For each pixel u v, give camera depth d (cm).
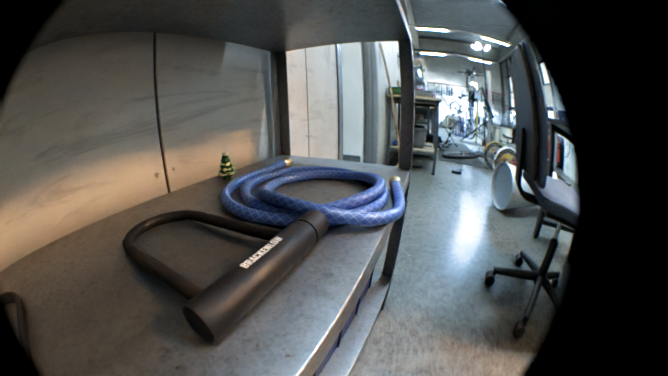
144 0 19.9
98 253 23.5
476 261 82.3
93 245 25.2
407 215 133.0
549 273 44.2
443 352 47.6
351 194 38.9
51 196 26.1
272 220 28.5
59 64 21.2
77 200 30.7
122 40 30.0
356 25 38.2
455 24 740.2
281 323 15.3
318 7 30.8
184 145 48.4
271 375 11.4
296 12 33.2
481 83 969.3
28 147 20.6
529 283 57.2
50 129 23.8
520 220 108.2
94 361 10.1
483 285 67.6
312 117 93.7
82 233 28.3
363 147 205.4
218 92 52.9
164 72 39.9
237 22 36.4
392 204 34.0
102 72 29.2
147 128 40.2
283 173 49.8
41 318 11.6
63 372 7.7
